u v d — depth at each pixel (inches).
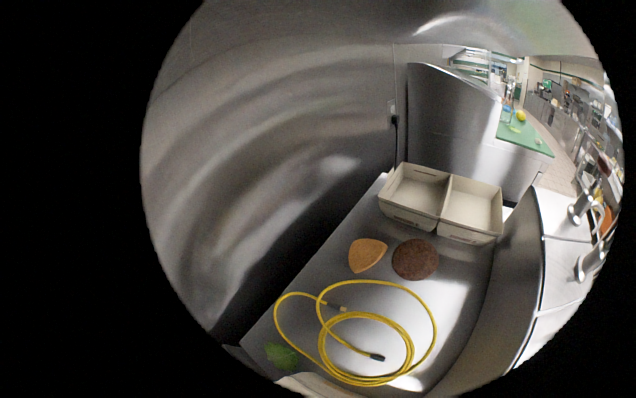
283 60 7.05
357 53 12.85
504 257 7.09
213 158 4.77
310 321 6.14
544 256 3.19
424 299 7.75
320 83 10.57
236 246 6.24
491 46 10.77
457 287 7.97
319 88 10.67
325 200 14.71
